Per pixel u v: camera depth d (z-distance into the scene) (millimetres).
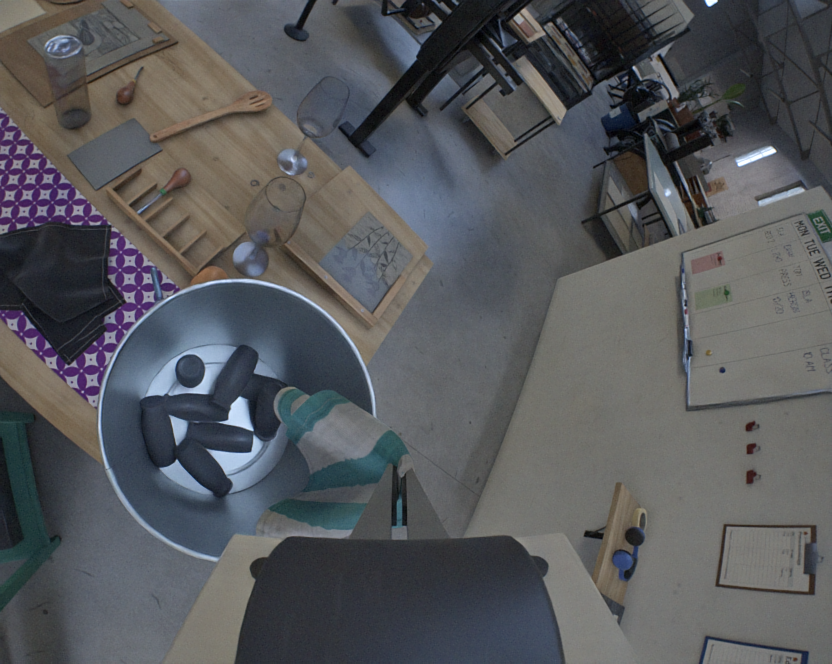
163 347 391
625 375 1767
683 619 837
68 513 855
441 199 2244
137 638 869
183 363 424
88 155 448
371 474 178
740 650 635
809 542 674
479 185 2539
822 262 1112
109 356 446
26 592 686
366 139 1911
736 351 1302
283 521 212
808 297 1110
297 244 666
